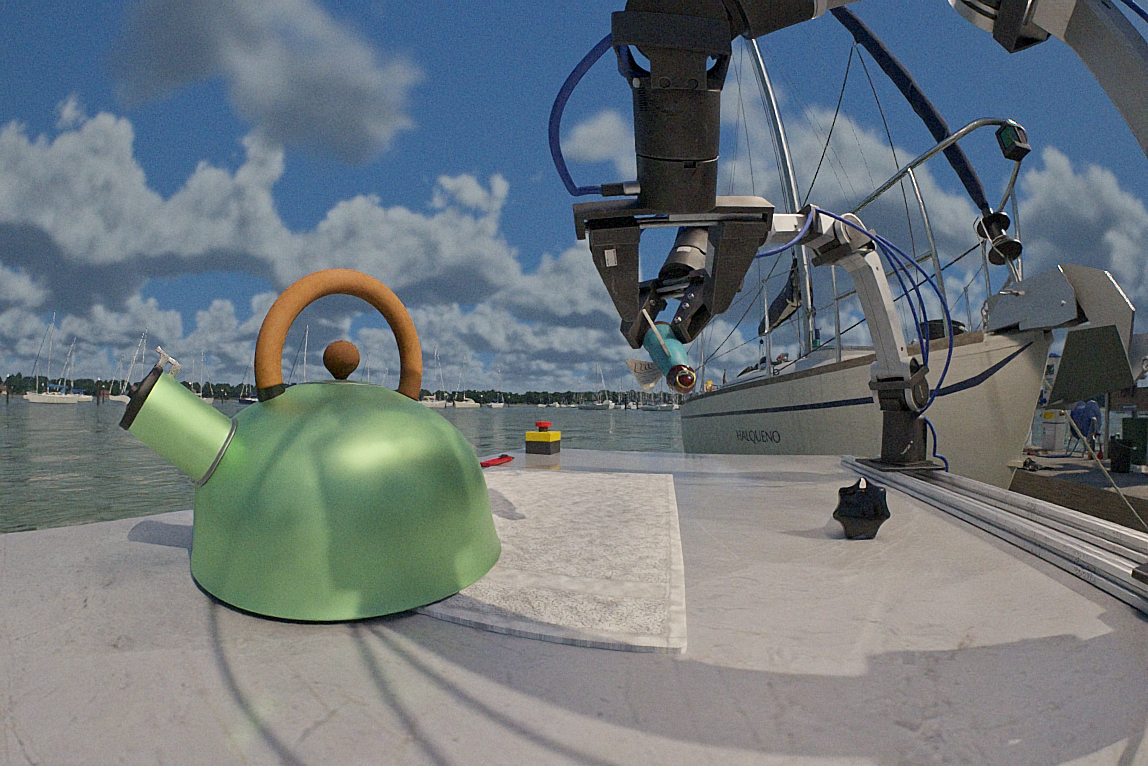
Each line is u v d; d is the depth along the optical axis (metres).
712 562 0.283
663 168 0.224
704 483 0.603
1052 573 0.127
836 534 0.315
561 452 1.028
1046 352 0.549
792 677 0.133
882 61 1.001
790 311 4.237
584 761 0.100
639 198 0.257
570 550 0.308
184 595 0.152
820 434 1.545
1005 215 0.653
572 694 0.138
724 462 0.831
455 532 0.232
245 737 0.077
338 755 0.086
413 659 0.154
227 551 0.160
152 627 0.111
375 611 0.179
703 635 0.181
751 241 0.272
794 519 0.378
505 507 0.441
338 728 0.099
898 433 0.523
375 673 0.138
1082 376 0.360
